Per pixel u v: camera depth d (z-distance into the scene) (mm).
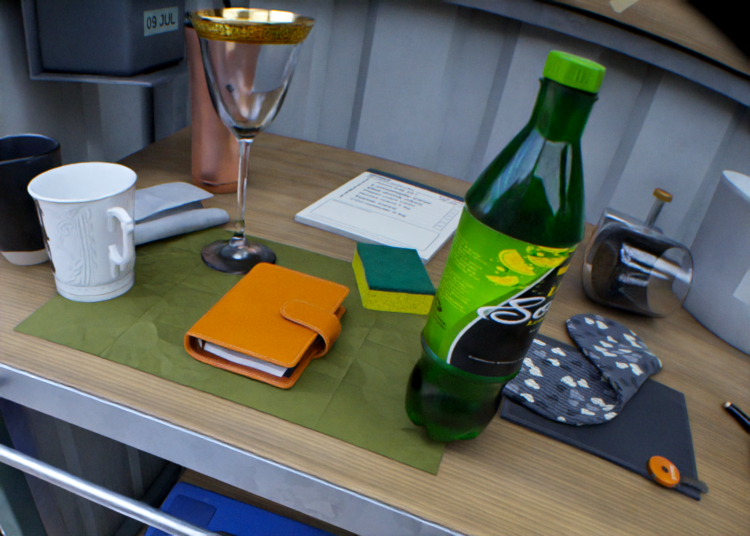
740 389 444
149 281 461
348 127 751
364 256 462
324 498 347
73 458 1037
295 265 490
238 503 1003
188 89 781
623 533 327
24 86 555
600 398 394
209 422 361
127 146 782
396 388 392
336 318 401
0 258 483
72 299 438
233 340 377
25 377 386
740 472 372
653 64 479
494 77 612
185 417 362
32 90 569
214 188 578
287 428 361
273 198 585
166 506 991
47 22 472
